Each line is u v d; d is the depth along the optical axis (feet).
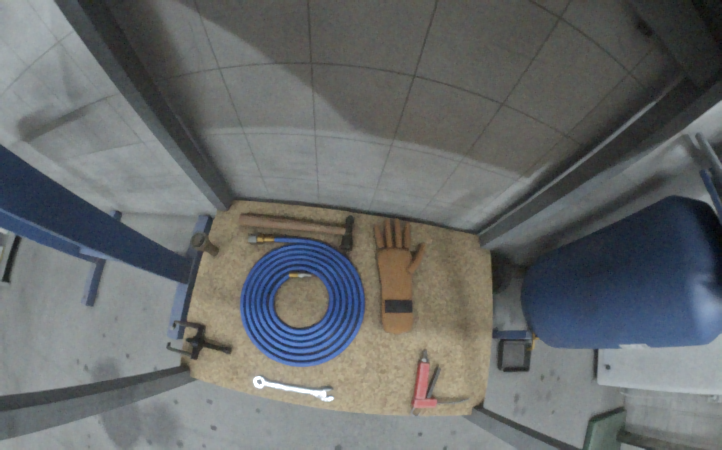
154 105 0.839
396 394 1.565
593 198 1.002
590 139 0.649
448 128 1.009
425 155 1.258
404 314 1.659
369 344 1.674
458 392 1.543
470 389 1.543
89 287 2.397
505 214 1.607
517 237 1.901
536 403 2.041
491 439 1.973
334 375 1.618
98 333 2.379
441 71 0.709
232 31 0.634
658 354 0.993
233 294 1.789
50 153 1.287
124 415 2.089
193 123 1.200
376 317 1.726
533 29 0.368
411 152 1.264
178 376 1.448
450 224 2.012
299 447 2.063
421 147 1.202
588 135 0.638
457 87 0.759
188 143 1.216
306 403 1.563
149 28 0.538
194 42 0.662
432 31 0.548
